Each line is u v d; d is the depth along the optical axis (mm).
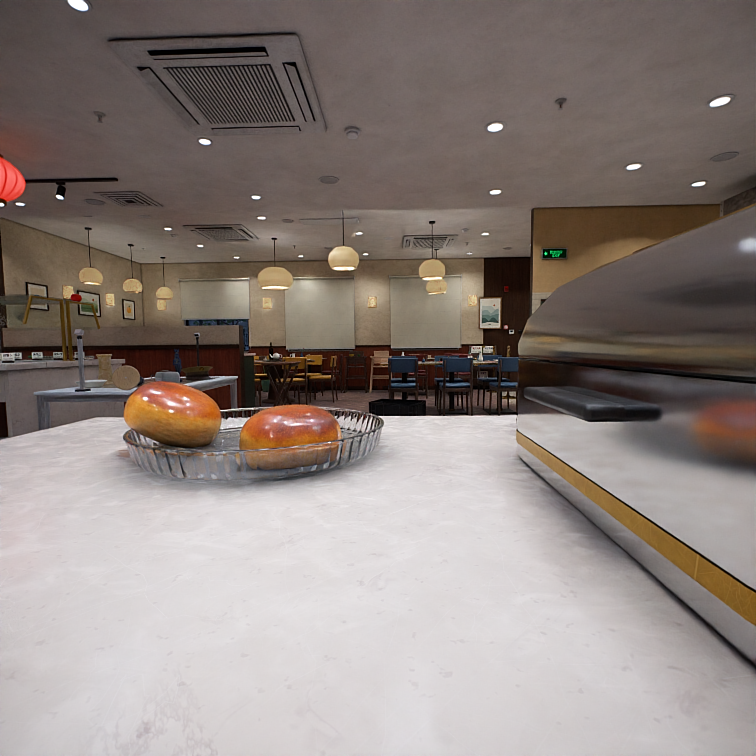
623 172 3895
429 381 10003
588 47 2255
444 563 241
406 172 3846
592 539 269
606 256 6284
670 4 1975
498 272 9769
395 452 497
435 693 151
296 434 399
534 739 133
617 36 2177
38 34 2123
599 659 166
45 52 2252
